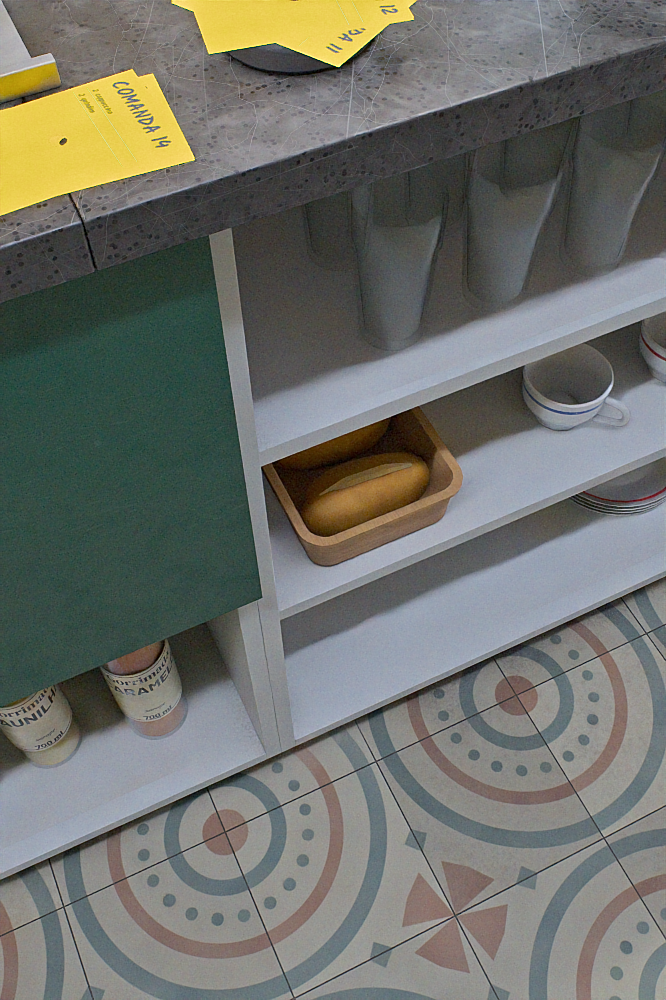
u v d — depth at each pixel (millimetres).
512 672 1300
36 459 559
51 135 457
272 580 824
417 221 837
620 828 1186
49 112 466
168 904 1147
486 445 1005
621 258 809
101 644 743
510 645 1203
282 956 1114
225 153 451
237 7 484
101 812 1088
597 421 996
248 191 454
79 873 1167
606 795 1209
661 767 1227
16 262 428
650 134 898
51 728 1043
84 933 1130
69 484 587
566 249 816
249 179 449
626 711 1268
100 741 1133
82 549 642
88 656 748
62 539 625
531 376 1014
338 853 1176
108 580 682
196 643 1200
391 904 1143
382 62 488
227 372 573
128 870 1168
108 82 479
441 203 849
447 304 783
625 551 1261
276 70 481
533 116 495
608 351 1073
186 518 667
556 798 1208
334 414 724
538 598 1226
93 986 1099
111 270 480
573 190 856
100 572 671
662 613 1344
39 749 1063
